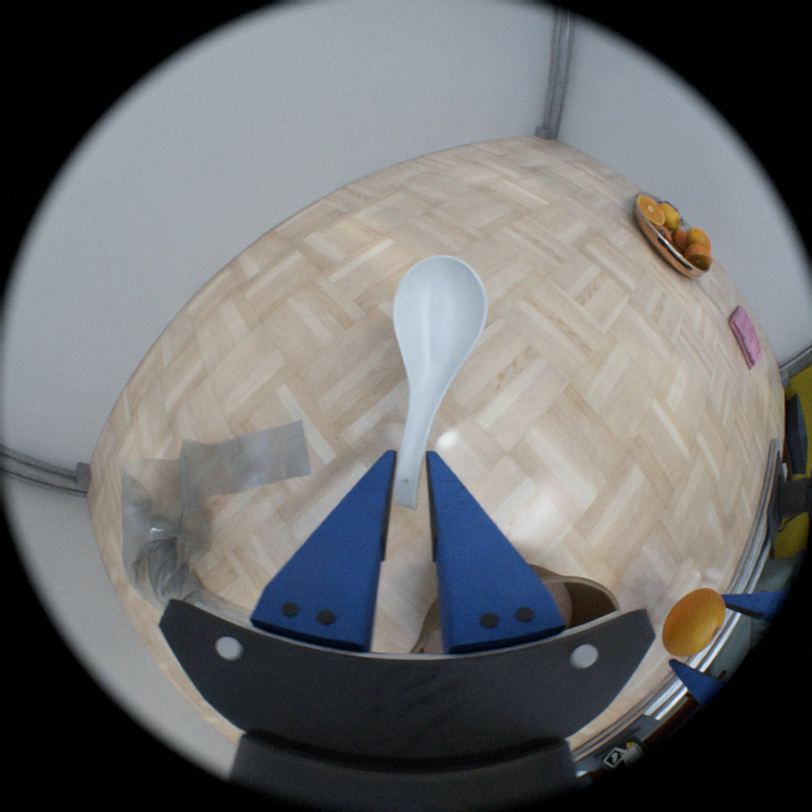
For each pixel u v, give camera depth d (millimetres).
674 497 176
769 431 153
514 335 240
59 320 96
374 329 252
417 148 353
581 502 191
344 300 266
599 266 264
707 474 173
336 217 317
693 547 150
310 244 302
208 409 243
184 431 238
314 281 279
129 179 85
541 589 54
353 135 266
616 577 163
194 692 111
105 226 100
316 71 124
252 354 257
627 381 218
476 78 221
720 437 181
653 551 163
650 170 287
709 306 240
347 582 60
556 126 382
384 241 290
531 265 266
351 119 236
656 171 272
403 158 360
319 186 320
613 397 215
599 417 211
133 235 150
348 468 216
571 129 369
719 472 169
